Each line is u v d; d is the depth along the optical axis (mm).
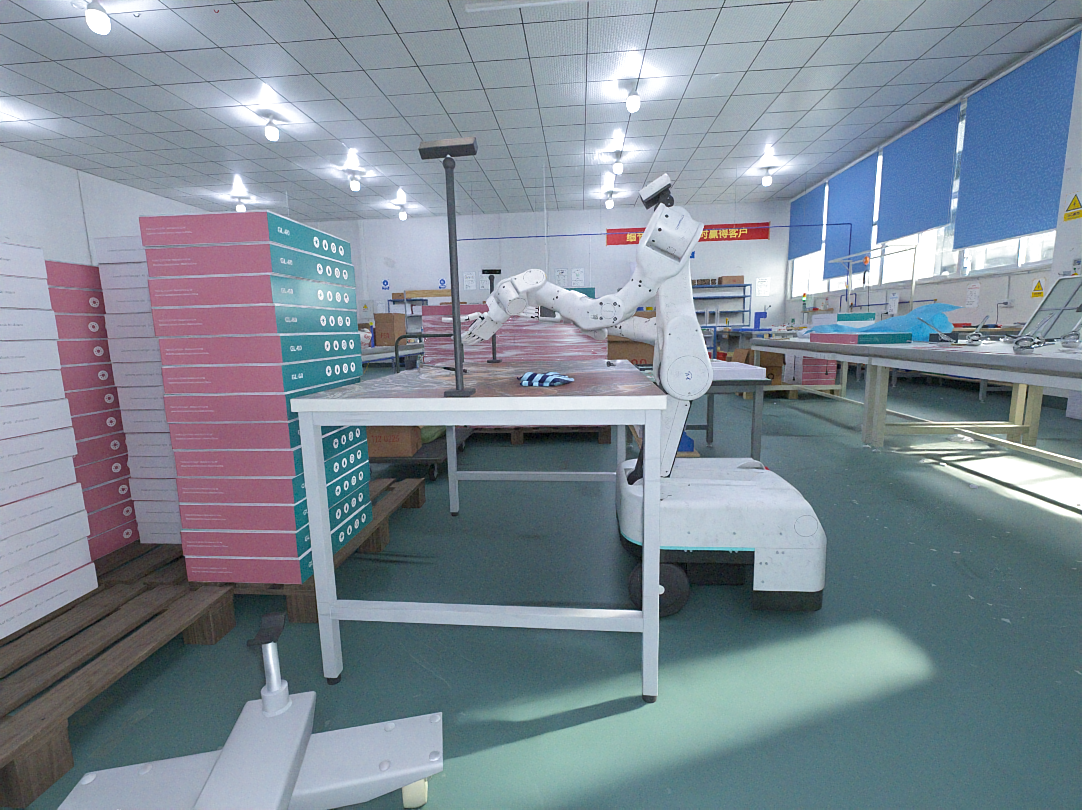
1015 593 1616
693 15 4553
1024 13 4644
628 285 1425
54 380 1417
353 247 12553
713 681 1251
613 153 8121
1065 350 2319
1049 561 1821
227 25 4531
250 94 5836
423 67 5335
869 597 1613
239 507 1516
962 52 5299
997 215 5762
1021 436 3736
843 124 7156
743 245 11755
